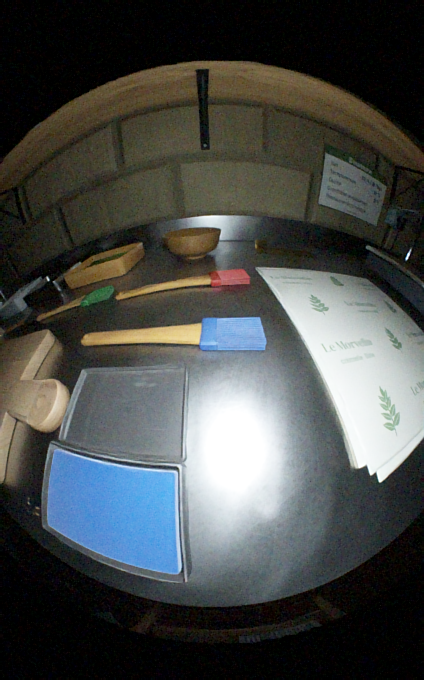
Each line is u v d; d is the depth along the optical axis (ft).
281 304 0.601
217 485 0.243
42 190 0.492
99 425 0.302
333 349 0.429
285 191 0.989
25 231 0.725
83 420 0.306
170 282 0.689
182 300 0.633
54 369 0.419
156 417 0.324
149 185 0.895
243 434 0.308
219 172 0.873
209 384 0.387
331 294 0.650
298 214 1.160
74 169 0.512
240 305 0.596
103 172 0.667
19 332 0.623
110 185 0.795
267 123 0.448
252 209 1.158
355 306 0.593
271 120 0.413
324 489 0.214
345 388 0.343
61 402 0.303
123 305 0.645
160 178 0.862
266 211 1.168
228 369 0.414
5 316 0.811
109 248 1.227
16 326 0.661
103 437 0.285
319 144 0.519
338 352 0.420
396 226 0.859
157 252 1.198
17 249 0.821
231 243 1.266
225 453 0.284
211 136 0.588
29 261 1.034
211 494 0.232
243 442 0.297
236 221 1.188
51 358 0.454
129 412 0.329
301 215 1.164
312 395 0.354
